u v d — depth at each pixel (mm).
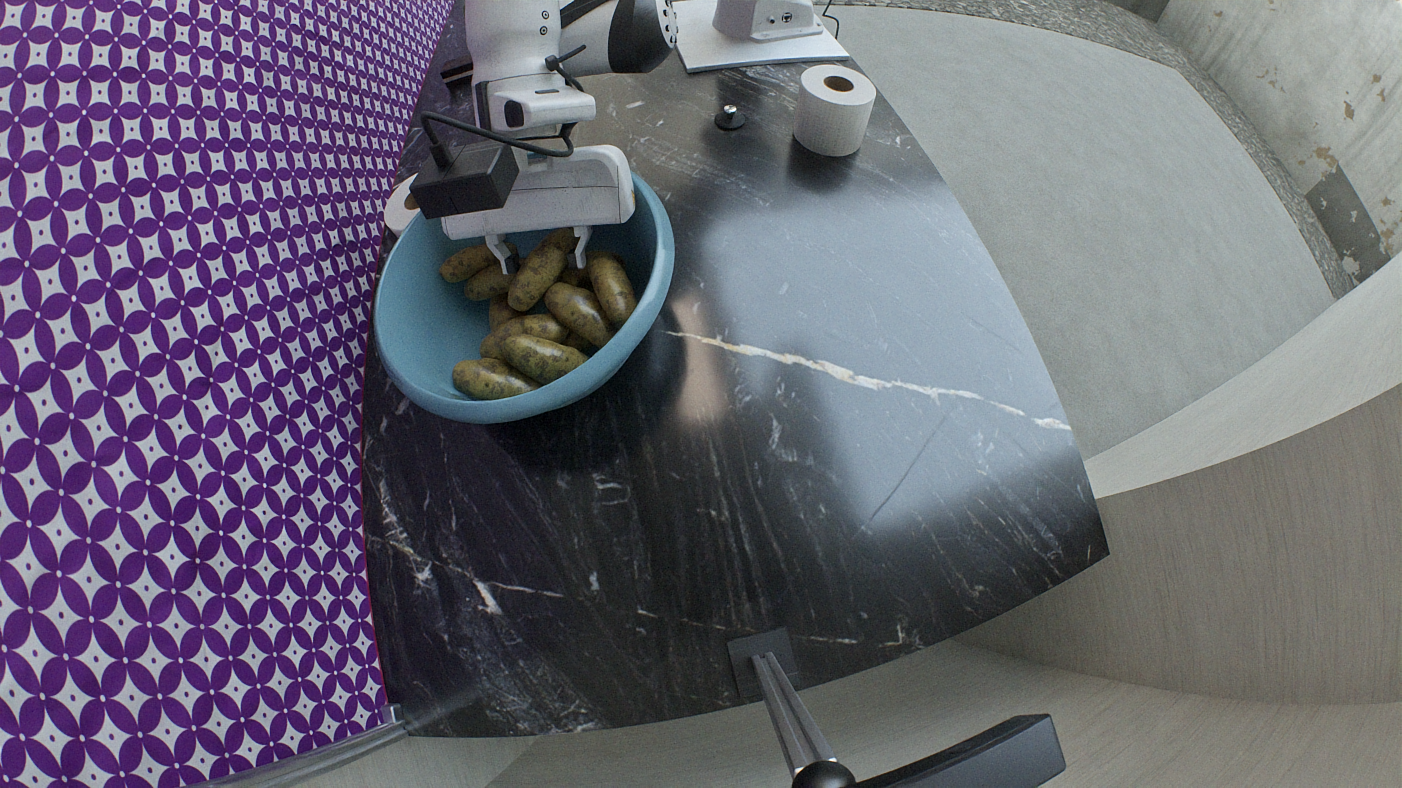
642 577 430
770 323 523
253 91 295
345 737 289
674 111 664
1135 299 1468
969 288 536
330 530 387
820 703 841
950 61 2041
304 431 382
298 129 388
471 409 354
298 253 401
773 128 644
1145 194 1712
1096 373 1355
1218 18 2097
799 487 457
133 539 152
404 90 677
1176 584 340
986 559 421
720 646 404
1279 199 1898
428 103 726
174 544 190
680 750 752
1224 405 646
